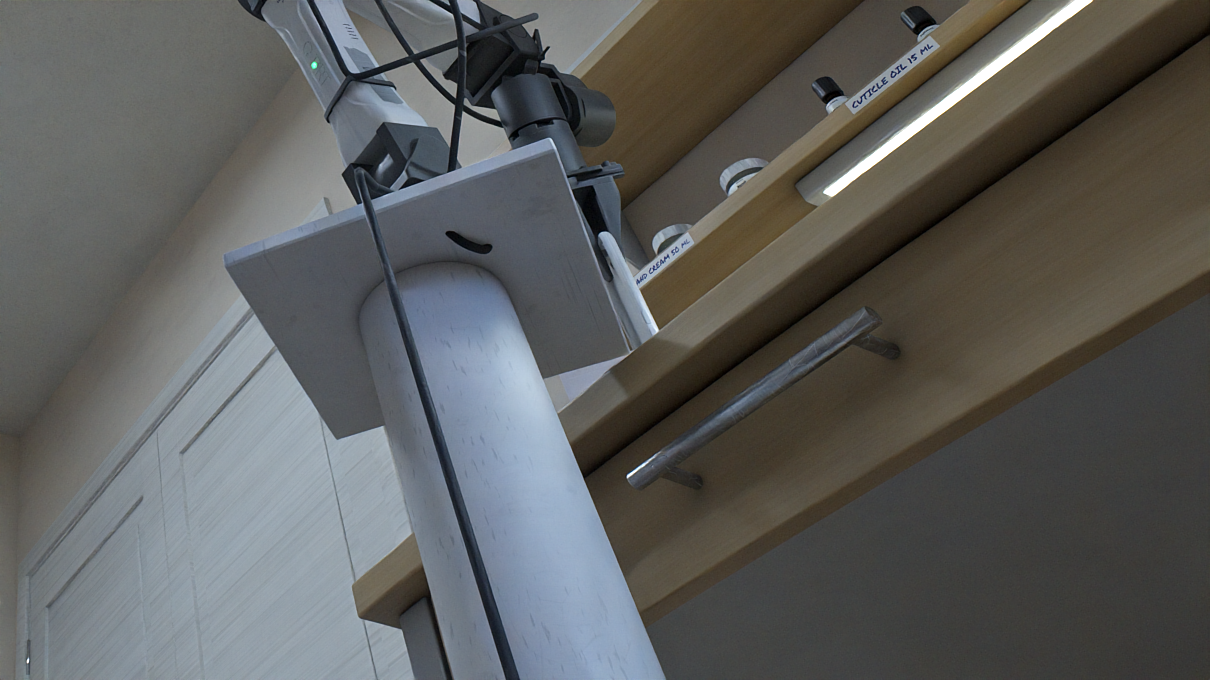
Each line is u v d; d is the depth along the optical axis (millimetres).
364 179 741
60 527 3209
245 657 2284
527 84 1107
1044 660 898
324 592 2125
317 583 2151
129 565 2823
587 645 608
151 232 3172
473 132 2128
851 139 1244
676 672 905
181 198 3093
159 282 3151
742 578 820
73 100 2855
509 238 782
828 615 853
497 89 1125
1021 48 1137
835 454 733
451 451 699
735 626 862
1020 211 686
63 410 3486
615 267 961
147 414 2936
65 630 3030
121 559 2869
